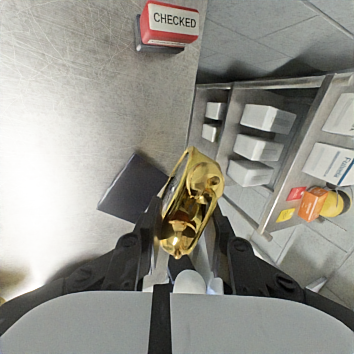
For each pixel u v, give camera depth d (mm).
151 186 240
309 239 786
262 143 698
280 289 63
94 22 152
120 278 59
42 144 174
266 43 533
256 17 407
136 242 80
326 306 61
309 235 785
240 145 774
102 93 177
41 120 166
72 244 239
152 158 235
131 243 78
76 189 208
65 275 258
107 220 247
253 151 706
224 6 386
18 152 169
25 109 158
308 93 766
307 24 407
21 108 156
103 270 68
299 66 695
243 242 81
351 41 457
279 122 684
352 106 402
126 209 238
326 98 404
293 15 381
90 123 184
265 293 56
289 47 537
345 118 411
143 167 221
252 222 620
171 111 217
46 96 160
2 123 156
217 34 527
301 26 418
